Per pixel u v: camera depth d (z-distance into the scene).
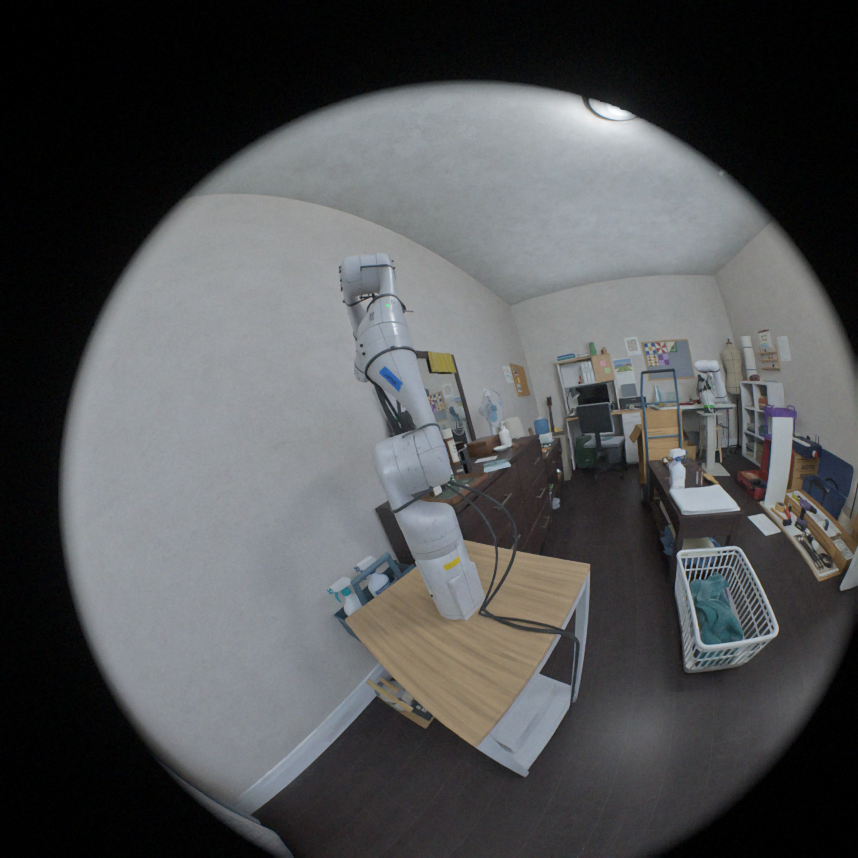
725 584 0.696
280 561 0.659
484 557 0.566
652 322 2.206
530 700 0.568
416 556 0.363
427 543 0.344
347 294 0.329
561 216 1.015
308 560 0.755
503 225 1.179
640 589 1.068
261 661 0.501
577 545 1.658
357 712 0.757
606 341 2.704
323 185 0.366
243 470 0.563
